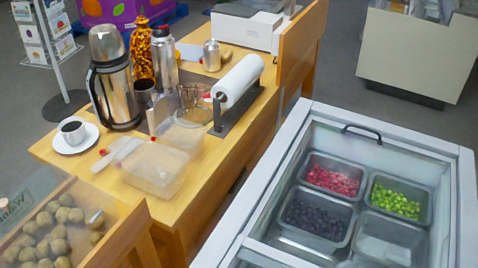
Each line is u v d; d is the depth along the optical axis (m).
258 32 1.400
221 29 1.476
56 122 2.511
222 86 0.958
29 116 2.571
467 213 0.818
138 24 1.074
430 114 2.654
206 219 1.008
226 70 1.335
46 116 2.548
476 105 2.784
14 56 3.446
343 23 4.145
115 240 0.575
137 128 1.049
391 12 2.405
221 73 1.316
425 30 2.352
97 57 0.862
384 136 1.100
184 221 0.850
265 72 1.327
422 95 2.702
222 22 1.451
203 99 1.161
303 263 0.730
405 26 2.411
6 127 2.458
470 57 2.291
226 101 0.992
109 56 0.865
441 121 2.582
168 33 1.039
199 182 0.881
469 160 0.978
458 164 0.977
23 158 2.191
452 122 2.575
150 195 0.844
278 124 1.432
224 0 4.480
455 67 2.395
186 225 0.869
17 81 3.012
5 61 3.359
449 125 2.543
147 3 3.529
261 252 0.753
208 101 1.151
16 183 2.010
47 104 2.676
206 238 1.486
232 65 1.367
